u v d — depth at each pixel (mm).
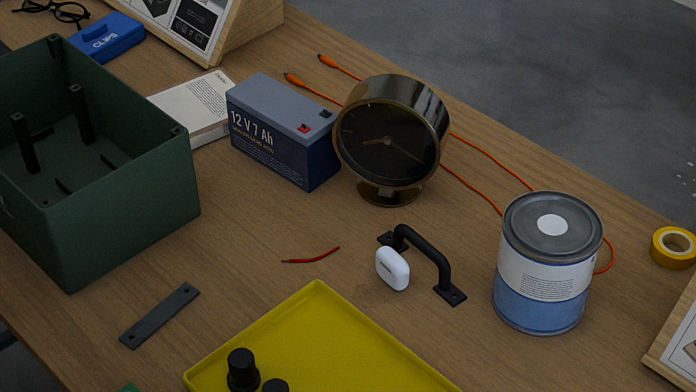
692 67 2882
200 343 1048
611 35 3016
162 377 1014
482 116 1346
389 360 1025
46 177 1250
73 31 1517
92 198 1047
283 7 1566
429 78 2851
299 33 1508
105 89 1227
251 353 979
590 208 1022
